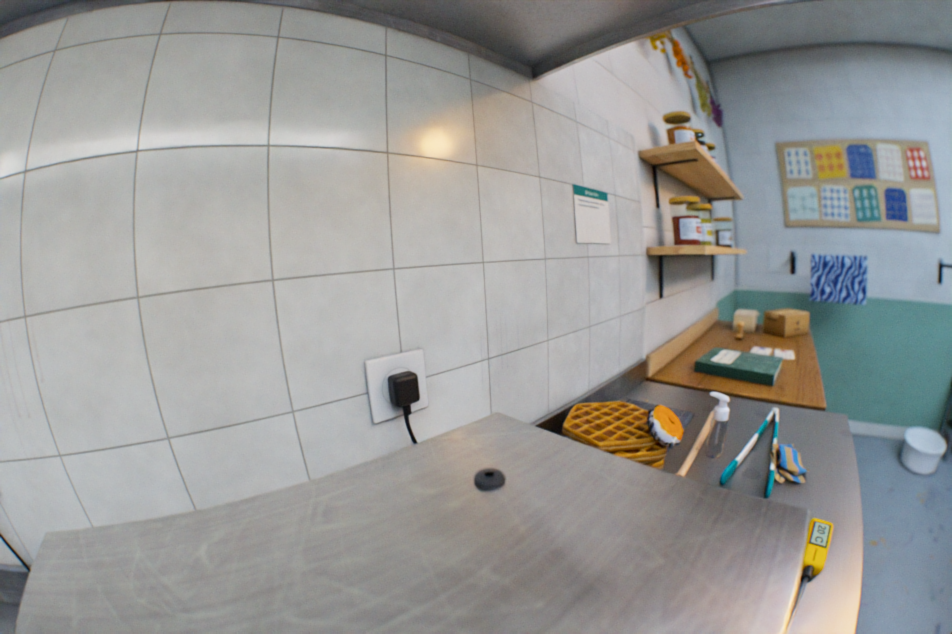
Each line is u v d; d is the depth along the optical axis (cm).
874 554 48.4
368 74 38.1
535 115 58.2
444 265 47.8
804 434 47.1
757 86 165.3
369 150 39.5
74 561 8.0
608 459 24.0
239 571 13.1
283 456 34.9
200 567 12.5
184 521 16.0
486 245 52.3
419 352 45.4
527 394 60.6
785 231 176.3
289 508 19.6
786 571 9.0
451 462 26.0
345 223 38.6
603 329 76.4
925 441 72.0
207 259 29.2
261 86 30.2
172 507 25.9
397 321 43.8
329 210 37.2
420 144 43.9
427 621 11.6
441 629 11.1
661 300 102.3
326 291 37.7
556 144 62.3
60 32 11.1
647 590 11.6
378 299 41.9
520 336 58.4
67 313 19.3
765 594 8.4
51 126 14.8
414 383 42.3
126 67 19.4
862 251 129.0
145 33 19.6
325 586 13.3
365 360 41.3
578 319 69.3
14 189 12.9
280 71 31.2
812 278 146.2
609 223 75.5
